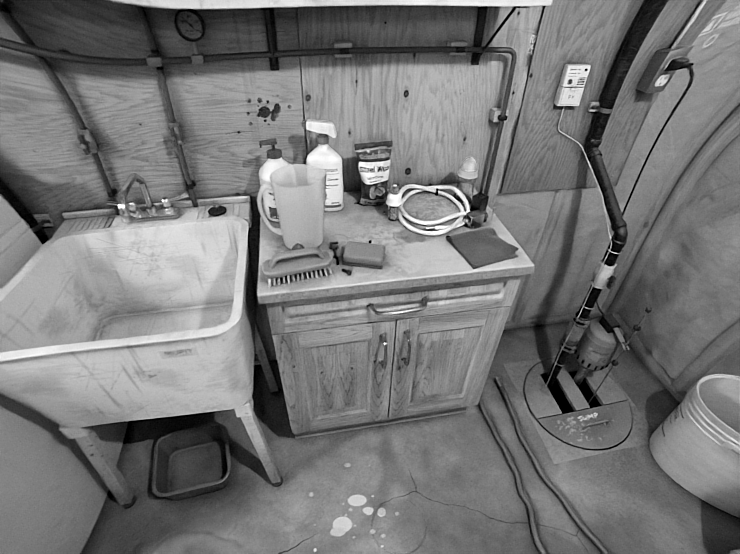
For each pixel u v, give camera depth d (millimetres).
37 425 1114
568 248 1770
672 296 1723
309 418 1422
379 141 1298
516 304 2003
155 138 1165
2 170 1155
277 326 1103
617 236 1315
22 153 1131
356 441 1608
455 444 1602
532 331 2066
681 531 1391
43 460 1133
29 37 976
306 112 1200
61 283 1157
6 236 1081
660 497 1454
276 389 1743
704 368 1634
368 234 1192
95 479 1338
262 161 1272
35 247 1168
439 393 1469
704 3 1204
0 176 1165
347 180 1365
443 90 1229
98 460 1201
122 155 1177
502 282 1160
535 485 1474
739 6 1279
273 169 1143
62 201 1230
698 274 1597
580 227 1708
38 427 1117
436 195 1370
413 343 1255
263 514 1389
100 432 1390
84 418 1040
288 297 1008
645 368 1885
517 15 1121
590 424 1620
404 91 1211
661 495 1459
